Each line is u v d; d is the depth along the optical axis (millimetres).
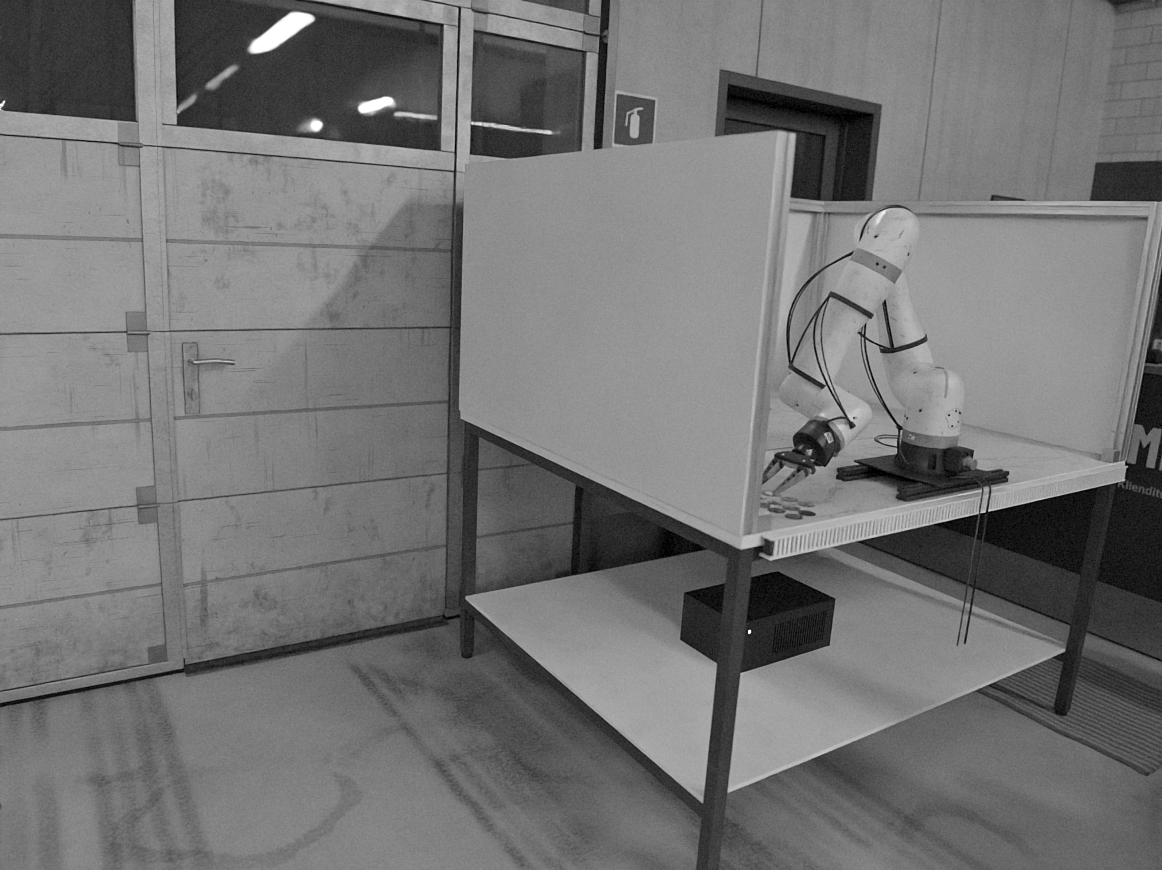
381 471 2881
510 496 3178
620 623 2675
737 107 3674
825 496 1959
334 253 2643
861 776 2319
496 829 2037
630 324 1903
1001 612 3472
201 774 2170
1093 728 2594
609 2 2985
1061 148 4739
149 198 2329
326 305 2664
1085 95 4767
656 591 2939
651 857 1969
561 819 2087
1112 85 4837
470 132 2799
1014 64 4354
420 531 3007
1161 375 3016
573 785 2224
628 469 1951
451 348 2928
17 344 2235
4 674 2378
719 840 1835
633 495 1952
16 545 2331
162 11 2252
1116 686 2867
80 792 2062
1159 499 3051
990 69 4255
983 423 2878
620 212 1904
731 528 1670
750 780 1907
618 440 1976
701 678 2355
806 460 1941
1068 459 2473
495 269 2432
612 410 1988
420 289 2820
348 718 2473
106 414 2389
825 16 3588
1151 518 3079
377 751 2322
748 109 3709
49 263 2236
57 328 2279
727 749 1783
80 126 2208
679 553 3519
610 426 1999
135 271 2354
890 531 1867
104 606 2490
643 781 2256
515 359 2370
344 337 2716
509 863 1925
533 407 2303
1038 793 2267
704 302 1689
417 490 2968
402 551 2984
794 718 2171
